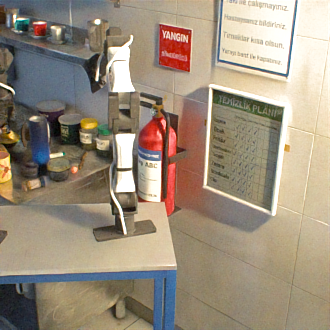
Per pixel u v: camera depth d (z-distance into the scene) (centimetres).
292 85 176.7
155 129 206.4
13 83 285.2
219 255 222.7
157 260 162.1
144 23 211.2
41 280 158.4
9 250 165.2
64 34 224.4
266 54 179.0
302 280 198.2
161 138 205.6
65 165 209.7
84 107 251.8
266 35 176.9
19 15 252.7
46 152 219.3
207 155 208.0
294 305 204.3
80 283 234.9
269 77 181.0
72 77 251.0
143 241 171.2
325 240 186.4
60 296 227.6
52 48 216.3
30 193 203.3
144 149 208.5
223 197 211.5
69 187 212.6
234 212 210.1
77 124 243.7
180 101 211.2
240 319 225.9
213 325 238.3
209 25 191.2
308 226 189.3
